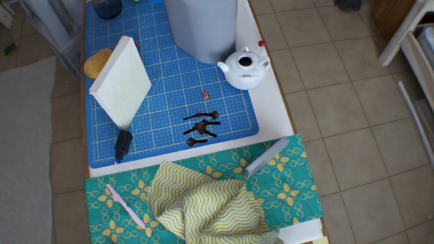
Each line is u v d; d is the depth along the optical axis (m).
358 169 1.569
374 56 1.838
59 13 1.220
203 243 0.667
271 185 0.741
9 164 1.592
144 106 0.822
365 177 1.552
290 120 0.806
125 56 0.656
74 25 1.280
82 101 0.835
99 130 0.798
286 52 1.845
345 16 1.961
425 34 1.402
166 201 0.727
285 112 0.814
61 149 1.628
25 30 1.973
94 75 0.815
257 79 0.785
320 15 1.960
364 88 1.750
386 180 1.543
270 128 0.797
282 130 0.795
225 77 0.815
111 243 0.683
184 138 0.787
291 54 1.839
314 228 0.701
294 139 0.783
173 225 0.696
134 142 0.784
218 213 0.710
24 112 1.717
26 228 1.458
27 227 1.460
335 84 1.760
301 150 0.772
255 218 0.688
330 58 1.829
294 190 0.736
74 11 1.246
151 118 0.809
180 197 0.717
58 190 1.541
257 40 0.902
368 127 1.657
